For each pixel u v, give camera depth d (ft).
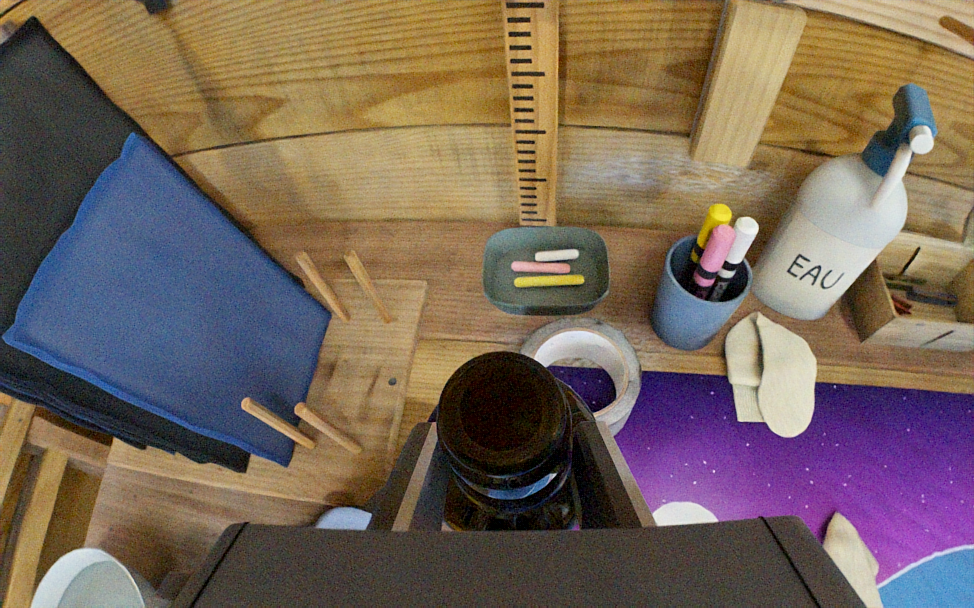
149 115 1.155
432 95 1.161
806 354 1.282
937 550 1.052
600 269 1.458
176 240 0.834
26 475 1.983
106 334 0.686
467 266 1.520
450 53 1.038
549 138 1.078
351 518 0.973
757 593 0.168
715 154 1.030
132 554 1.127
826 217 1.022
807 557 0.184
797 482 1.170
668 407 1.278
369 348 1.338
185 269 0.863
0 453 1.680
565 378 1.327
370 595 0.166
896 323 1.159
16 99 0.525
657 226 1.590
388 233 1.603
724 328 1.386
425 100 1.177
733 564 0.183
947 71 0.830
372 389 1.281
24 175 0.575
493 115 1.218
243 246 1.026
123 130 0.774
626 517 0.268
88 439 2.292
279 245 1.613
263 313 1.101
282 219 1.673
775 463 1.196
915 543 1.068
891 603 1.006
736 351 1.316
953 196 1.192
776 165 1.259
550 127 1.047
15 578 1.732
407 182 1.484
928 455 1.174
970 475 1.135
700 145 1.012
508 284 1.473
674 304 1.180
